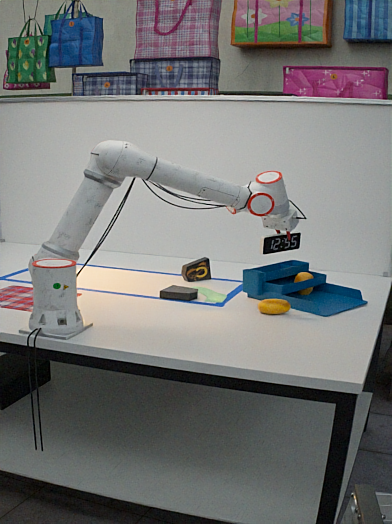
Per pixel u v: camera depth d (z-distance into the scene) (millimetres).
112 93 3380
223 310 2005
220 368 1532
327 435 2249
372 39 3759
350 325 1870
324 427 2315
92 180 1782
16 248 2958
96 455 2069
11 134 2963
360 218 2532
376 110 2401
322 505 1550
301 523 1692
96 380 2728
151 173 1681
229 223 2721
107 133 2799
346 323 1890
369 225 2528
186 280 2377
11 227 3095
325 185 2545
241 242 2725
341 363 1550
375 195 2489
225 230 2735
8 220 3090
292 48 4112
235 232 2723
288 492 1861
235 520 1708
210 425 2324
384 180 2462
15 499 2109
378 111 2399
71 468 1975
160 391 2631
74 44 3507
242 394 2618
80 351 1655
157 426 2305
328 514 1552
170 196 2778
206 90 3177
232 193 1760
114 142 1707
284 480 1933
